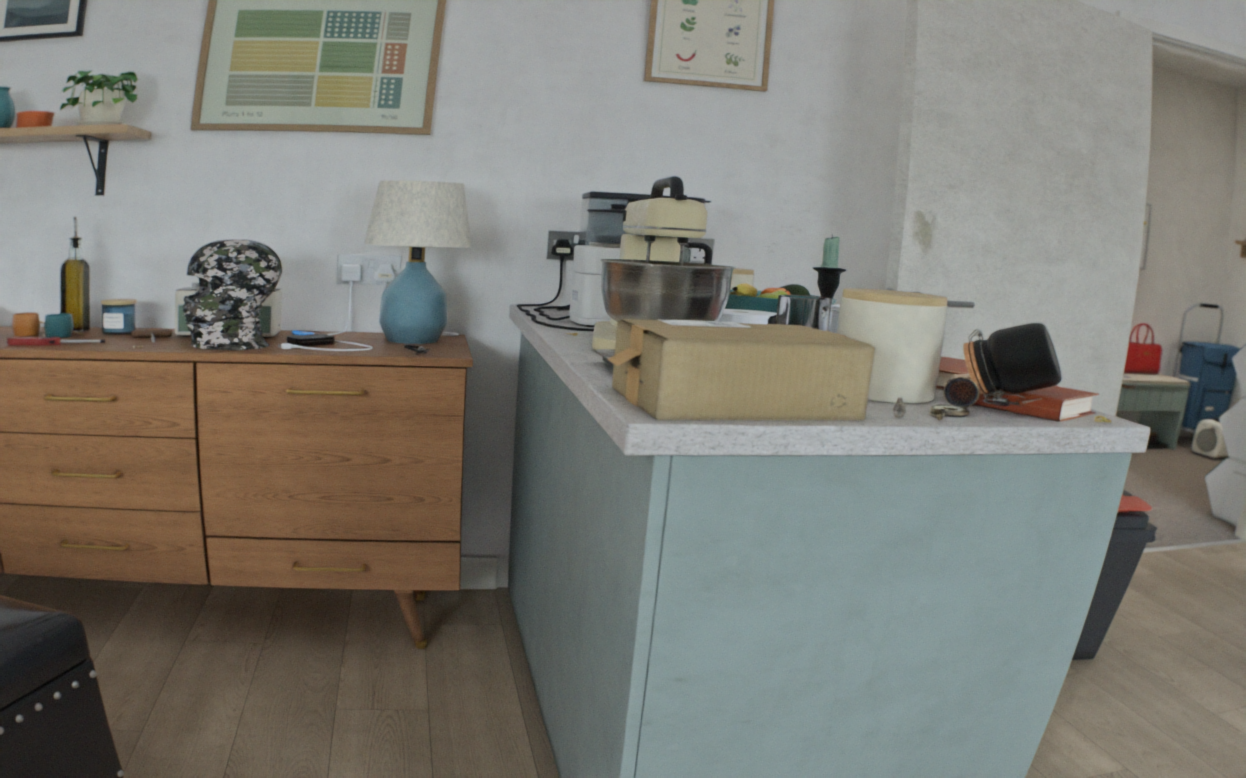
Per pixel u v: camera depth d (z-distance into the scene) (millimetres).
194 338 1853
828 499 1034
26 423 1749
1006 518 1087
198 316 1825
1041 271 2346
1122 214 2447
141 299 2140
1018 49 2144
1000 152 2190
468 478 2402
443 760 1594
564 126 2226
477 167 2214
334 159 2147
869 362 1037
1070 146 2295
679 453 986
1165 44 2506
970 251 2219
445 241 1992
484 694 1874
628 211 1638
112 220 2078
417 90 2131
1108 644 2187
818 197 2383
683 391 995
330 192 2165
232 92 2048
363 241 2209
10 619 1142
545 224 2279
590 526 1326
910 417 1086
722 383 1003
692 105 2267
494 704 1832
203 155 2083
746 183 2341
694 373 993
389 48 2091
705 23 2198
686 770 1099
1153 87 4538
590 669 1295
